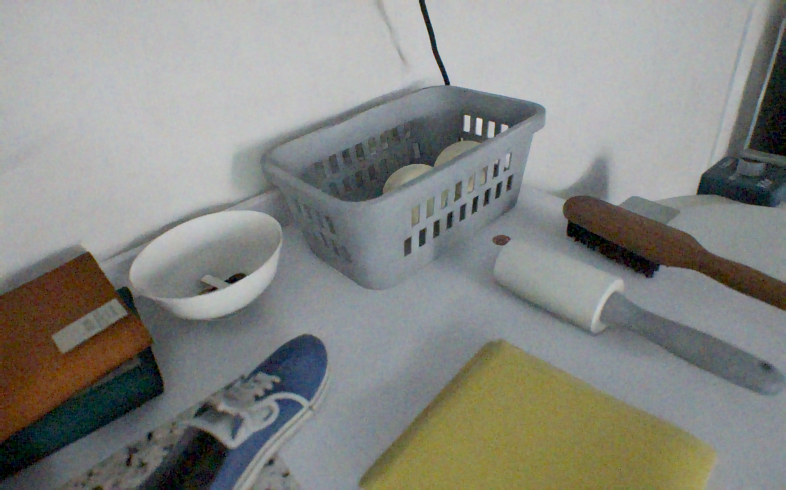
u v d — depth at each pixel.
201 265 0.531
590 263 0.490
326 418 0.374
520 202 0.602
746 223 0.764
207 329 0.474
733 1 1.224
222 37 0.502
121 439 0.379
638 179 1.281
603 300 0.386
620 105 1.072
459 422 0.343
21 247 0.462
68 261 0.448
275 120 0.575
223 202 0.574
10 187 0.439
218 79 0.516
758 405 0.341
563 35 0.852
